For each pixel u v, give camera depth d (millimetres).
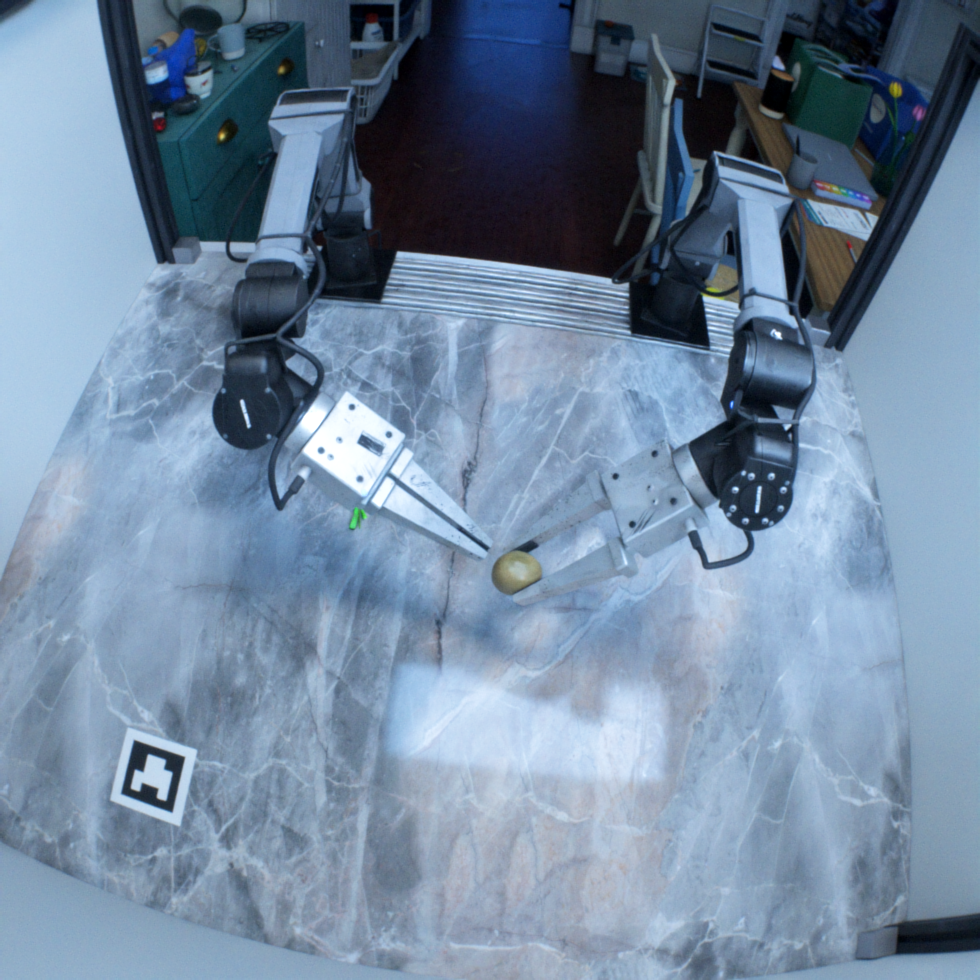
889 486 897
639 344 1044
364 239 982
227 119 1379
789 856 648
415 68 3315
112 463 862
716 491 560
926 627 746
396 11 2837
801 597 830
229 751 679
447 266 1084
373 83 2663
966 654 646
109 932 372
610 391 987
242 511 840
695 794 690
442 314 1043
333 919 592
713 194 634
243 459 881
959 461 719
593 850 653
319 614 777
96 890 542
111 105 789
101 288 919
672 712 742
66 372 867
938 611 725
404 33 3293
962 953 421
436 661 759
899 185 809
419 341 1012
